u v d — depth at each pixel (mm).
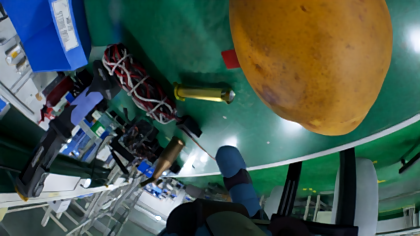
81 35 156
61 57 167
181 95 176
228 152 105
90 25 168
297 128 163
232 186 94
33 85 1202
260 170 2342
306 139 170
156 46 155
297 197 2795
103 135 1581
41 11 112
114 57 148
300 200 2901
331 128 56
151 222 6569
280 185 2559
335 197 1154
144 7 118
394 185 1231
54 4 68
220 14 103
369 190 896
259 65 52
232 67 138
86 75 337
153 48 159
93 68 230
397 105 85
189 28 123
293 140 182
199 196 5487
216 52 133
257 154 247
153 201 9389
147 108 192
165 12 117
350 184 613
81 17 141
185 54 149
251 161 278
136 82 177
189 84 183
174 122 290
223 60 137
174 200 9321
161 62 173
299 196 2701
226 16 103
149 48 162
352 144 142
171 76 186
